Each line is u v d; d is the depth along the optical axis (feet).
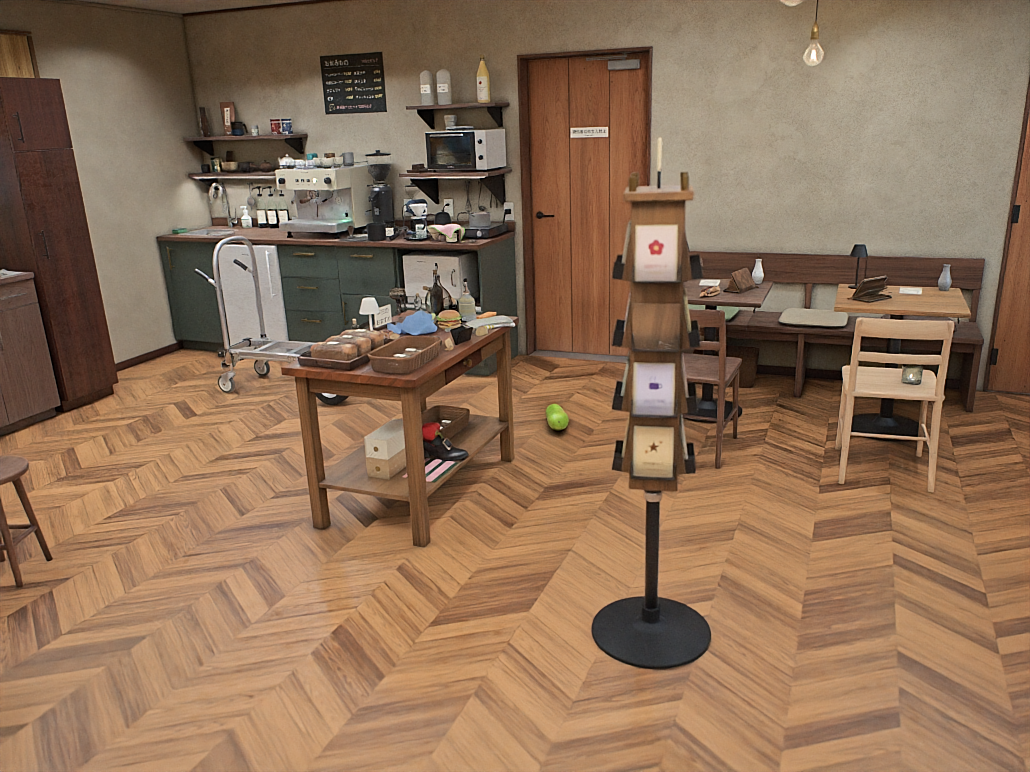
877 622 9.216
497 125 18.504
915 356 11.739
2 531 10.383
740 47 16.153
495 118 18.176
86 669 8.919
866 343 15.644
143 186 20.109
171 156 20.835
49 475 13.996
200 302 20.755
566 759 7.430
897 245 16.157
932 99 15.200
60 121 16.210
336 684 8.533
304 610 9.848
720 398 13.071
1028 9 14.264
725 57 16.309
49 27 17.469
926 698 8.019
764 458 13.608
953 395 16.169
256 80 20.511
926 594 9.703
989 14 14.493
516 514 12.018
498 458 14.003
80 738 7.909
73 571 10.915
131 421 16.434
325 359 10.854
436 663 8.803
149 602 10.135
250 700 8.344
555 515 11.944
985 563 10.302
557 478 13.152
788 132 16.287
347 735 7.819
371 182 19.856
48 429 16.164
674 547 10.952
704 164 17.071
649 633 8.992
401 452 11.830
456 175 17.827
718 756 7.399
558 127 18.405
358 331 11.652
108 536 11.819
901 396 12.068
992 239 15.513
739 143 16.691
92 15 18.396
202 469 14.007
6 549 10.445
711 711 7.953
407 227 18.730
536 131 18.622
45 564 11.118
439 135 17.686
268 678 8.665
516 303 19.590
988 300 15.846
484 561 10.783
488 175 17.572
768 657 8.700
